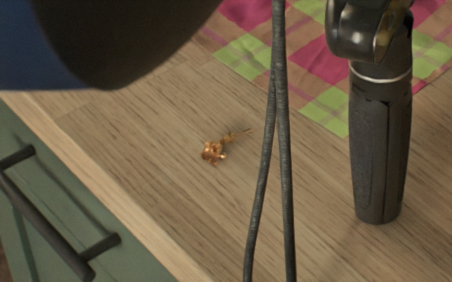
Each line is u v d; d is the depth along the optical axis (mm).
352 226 788
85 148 843
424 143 845
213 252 772
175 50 221
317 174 823
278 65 483
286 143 514
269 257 769
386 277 756
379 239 779
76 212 994
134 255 924
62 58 195
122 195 814
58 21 188
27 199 958
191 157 835
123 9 194
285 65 484
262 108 872
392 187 760
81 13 189
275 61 482
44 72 201
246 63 908
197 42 925
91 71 202
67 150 865
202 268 762
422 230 785
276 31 472
